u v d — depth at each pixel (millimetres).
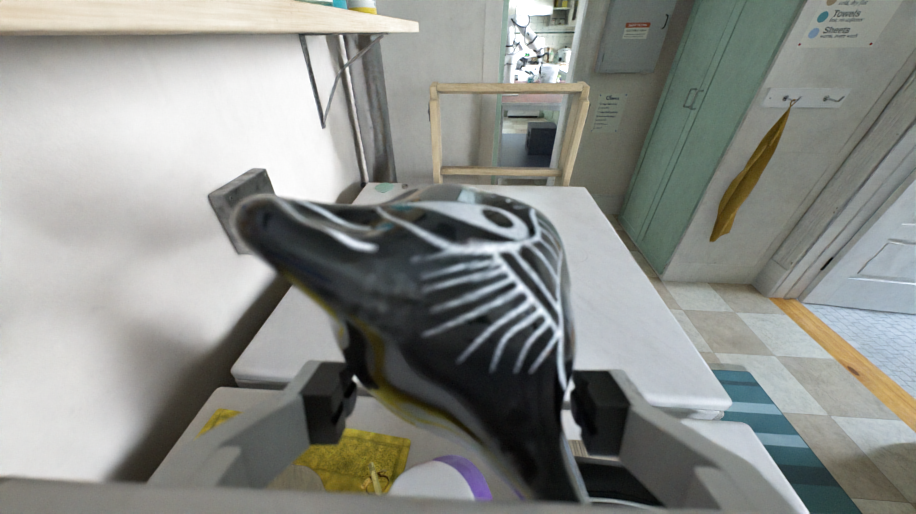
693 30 1796
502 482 326
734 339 1646
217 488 52
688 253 1904
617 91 2228
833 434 1256
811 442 1233
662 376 424
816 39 1256
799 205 1672
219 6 179
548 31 5567
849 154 1500
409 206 84
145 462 403
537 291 77
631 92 2225
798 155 1520
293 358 454
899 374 1471
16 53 278
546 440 77
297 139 724
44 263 301
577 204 848
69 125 316
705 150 1671
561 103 2599
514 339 73
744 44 1449
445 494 128
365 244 69
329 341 478
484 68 1041
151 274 403
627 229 2463
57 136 307
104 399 355
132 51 372
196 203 465
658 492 75
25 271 288
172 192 427
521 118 5897
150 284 402
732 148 1523
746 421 1295
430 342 72
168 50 415
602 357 450
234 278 545
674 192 1915
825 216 1602
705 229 1799
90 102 333
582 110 810
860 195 1490
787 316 1774
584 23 1997
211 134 487
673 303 1867
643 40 1965
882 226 1527
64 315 317
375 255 69
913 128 1307
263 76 601
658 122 2107
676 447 70
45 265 302
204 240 481
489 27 974
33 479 53
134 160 378
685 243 1859
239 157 547
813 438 1245
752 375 1474
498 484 325
